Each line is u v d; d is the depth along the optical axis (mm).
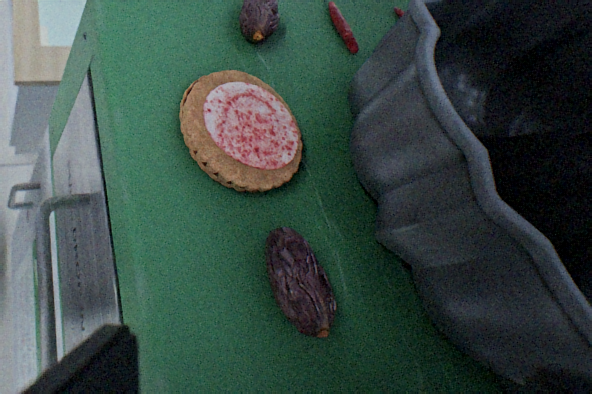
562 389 64
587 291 246
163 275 203
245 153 236
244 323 200
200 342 191
